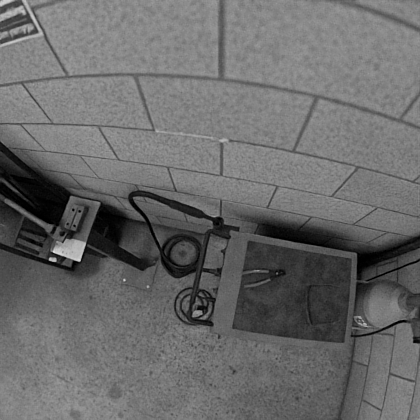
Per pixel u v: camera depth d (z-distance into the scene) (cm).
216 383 136.9
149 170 100.7
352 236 118.5
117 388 135.9
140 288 163.6
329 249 89.3
